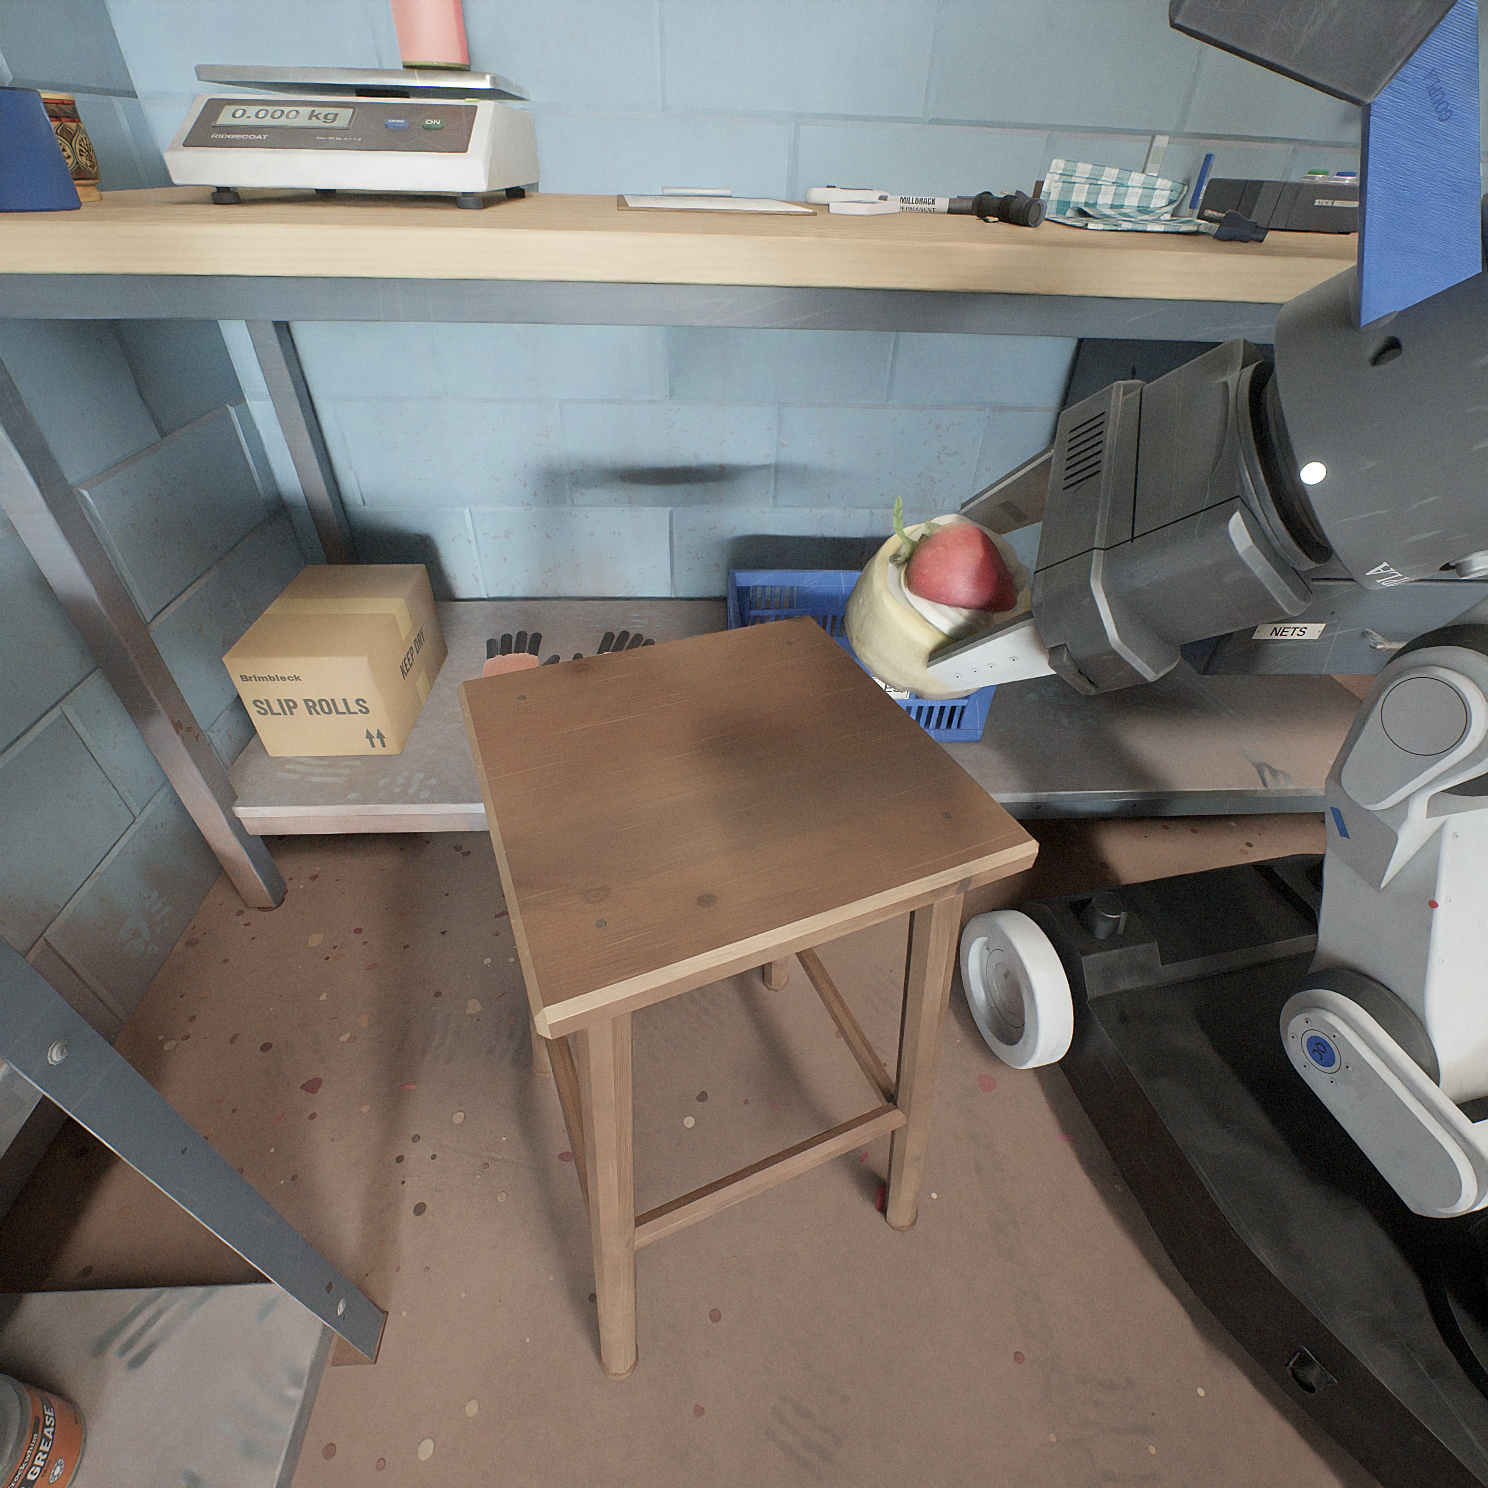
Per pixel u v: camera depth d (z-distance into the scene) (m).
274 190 0.997
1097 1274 0.805
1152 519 0.224
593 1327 0.756
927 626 0.308
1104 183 0.951
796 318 0.678
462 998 1.046
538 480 1.400
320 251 0.586
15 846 0.832
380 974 1.071
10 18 0.825
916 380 1.326
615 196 1.081
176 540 1.105
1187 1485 0.673
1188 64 1.067
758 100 1.068
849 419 1.362
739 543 1.506
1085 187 0.951
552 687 0.574
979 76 1.065
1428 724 0.590
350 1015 1.019
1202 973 0.905
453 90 0.807
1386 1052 0.662
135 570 1.021
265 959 1.084
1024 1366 0.740
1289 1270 0.666
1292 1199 0.713
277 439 1.323
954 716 1.155
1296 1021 0.741
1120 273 0.629
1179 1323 0.771
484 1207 0.839
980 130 1.107
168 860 1.081
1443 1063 0.657
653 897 0.416
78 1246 0.793
